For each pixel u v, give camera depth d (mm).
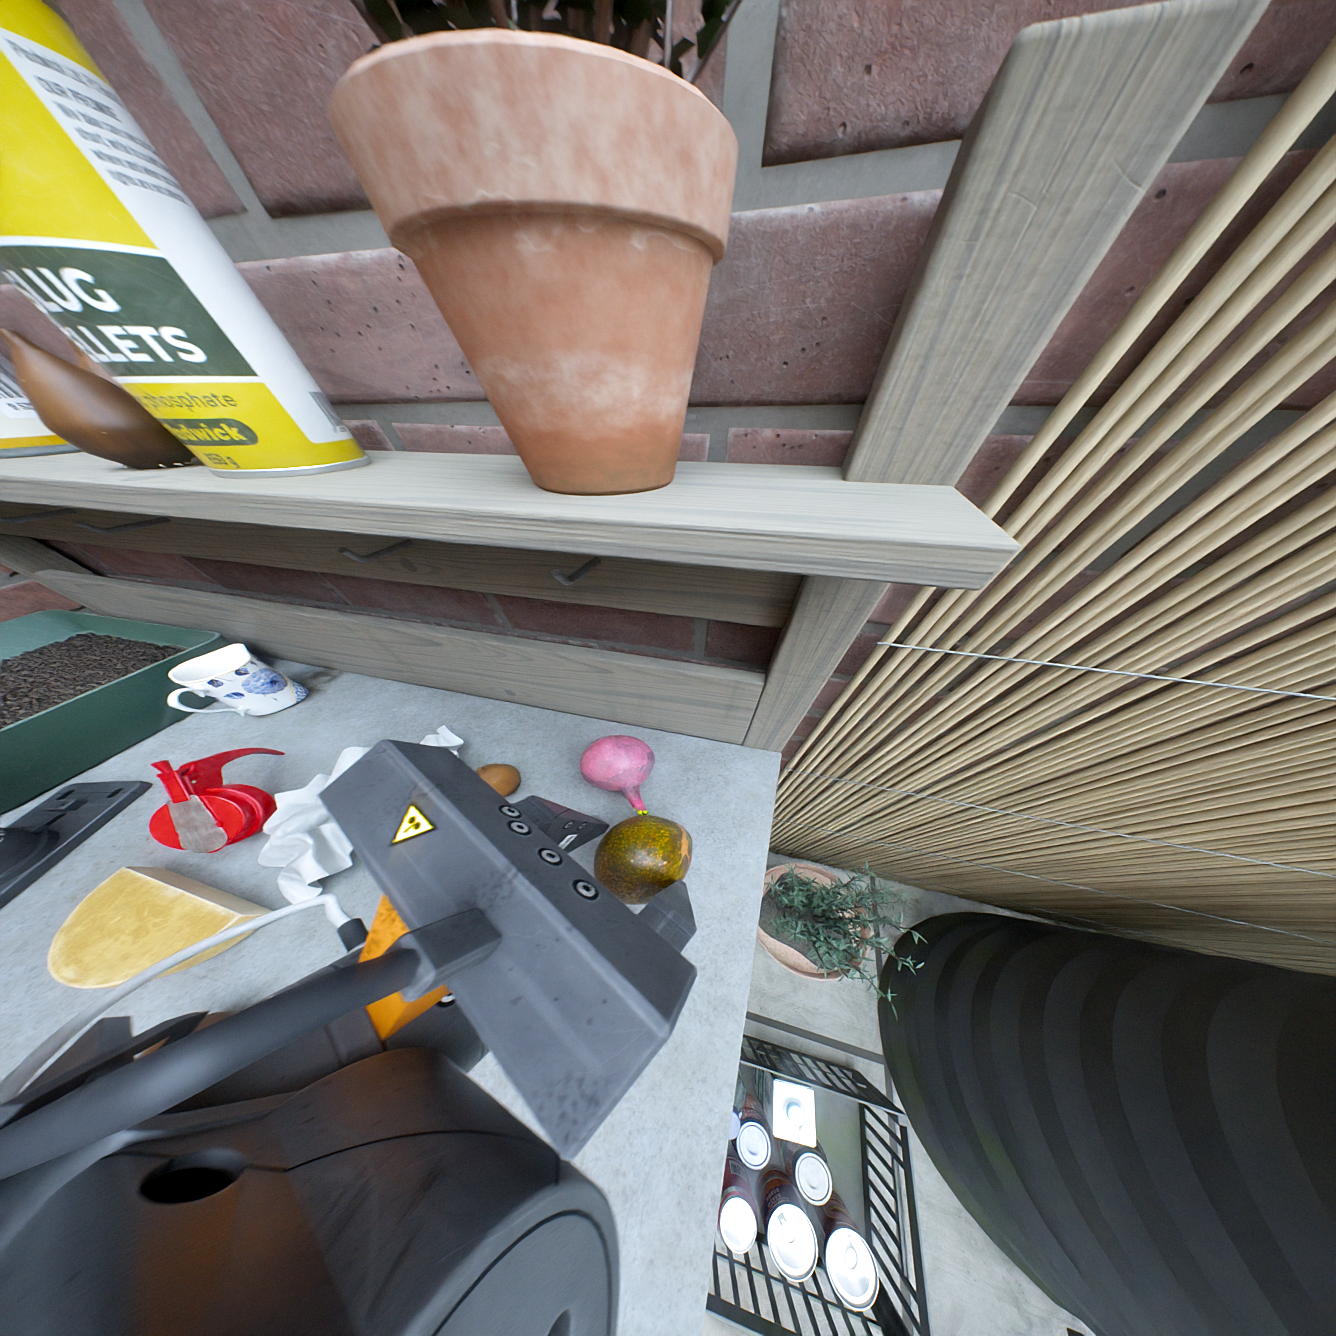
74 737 358
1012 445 161
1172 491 150
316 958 250
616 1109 197
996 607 230
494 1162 56
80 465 194
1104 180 84
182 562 442
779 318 145
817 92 105
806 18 97
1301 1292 280
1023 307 102
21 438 214
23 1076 84
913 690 297
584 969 67
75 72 97
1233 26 69
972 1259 558
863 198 119
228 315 132
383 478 161
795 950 722
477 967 72
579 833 228
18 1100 58
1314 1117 308
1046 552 180
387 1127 61
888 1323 475
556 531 122
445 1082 73
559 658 331
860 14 95
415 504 128
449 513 127
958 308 105
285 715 436
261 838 317
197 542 342
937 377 118
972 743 336
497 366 100
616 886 224
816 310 141
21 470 183
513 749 393
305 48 119
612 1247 58
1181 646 208
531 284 82
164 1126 57
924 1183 611
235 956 251
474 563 273
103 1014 228
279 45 120
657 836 243
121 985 104
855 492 135
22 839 292
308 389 159
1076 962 556
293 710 442
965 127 105
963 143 98
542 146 65
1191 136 99
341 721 427
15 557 459
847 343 147
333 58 120
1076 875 578
